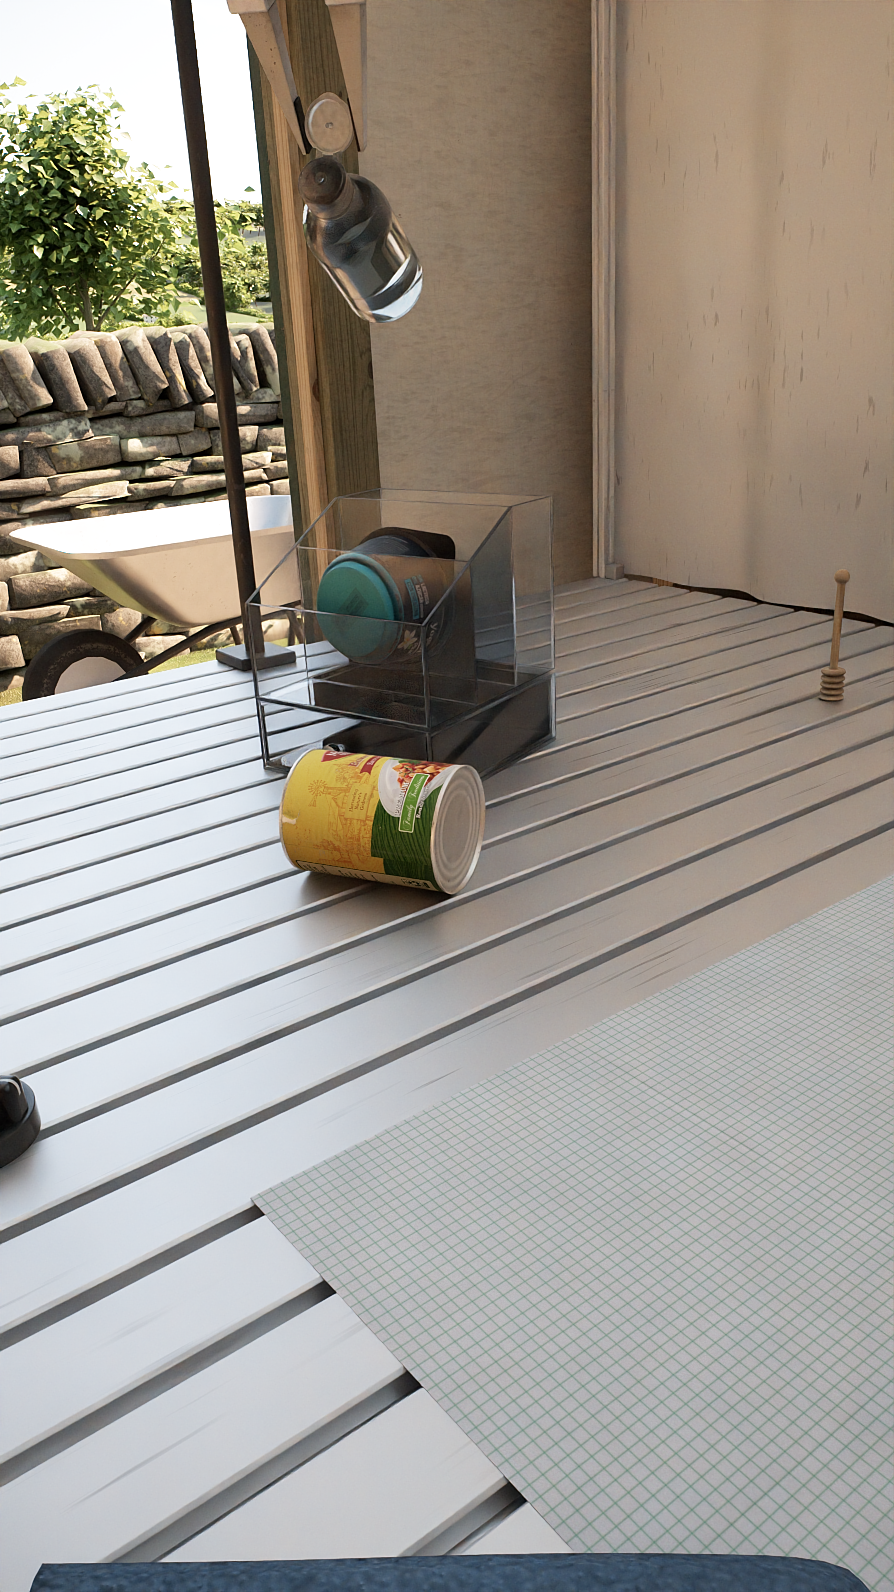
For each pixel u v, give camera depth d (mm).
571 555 1627
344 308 1312
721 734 940
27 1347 399
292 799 697
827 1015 561
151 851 779
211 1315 408
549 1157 476
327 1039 563
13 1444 364
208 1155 488
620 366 1452
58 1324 407
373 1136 493
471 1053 547
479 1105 510
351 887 715
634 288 1407
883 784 827
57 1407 376
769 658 1146
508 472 1521
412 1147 486
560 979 614
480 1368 382
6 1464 361
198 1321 406
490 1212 448
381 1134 494
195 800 864
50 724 1049
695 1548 323
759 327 1288
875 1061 526
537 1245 431
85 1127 509
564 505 1594
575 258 1494
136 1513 341
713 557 1423
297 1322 403
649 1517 332
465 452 1472
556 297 1492
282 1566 265
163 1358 392
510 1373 379
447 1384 376
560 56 1400
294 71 1222
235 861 758
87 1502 344
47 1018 592
